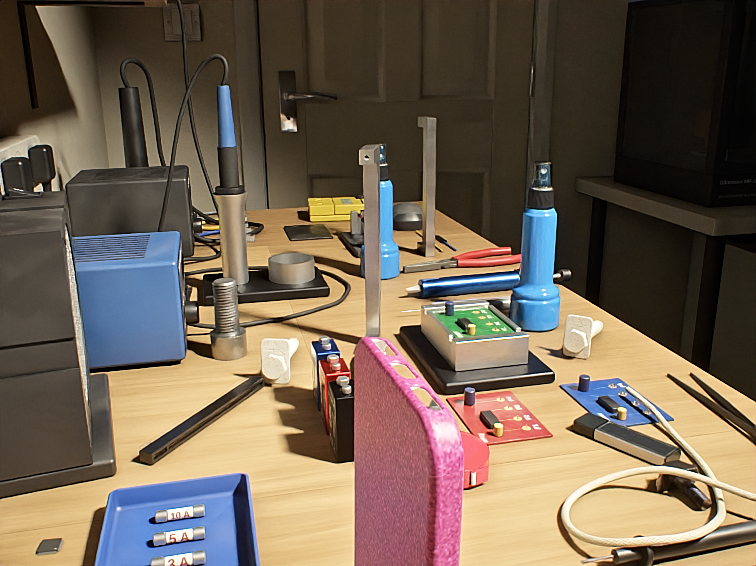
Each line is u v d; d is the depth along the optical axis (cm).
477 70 192.2
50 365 40.3
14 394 39.9
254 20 174.1
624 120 191.3
